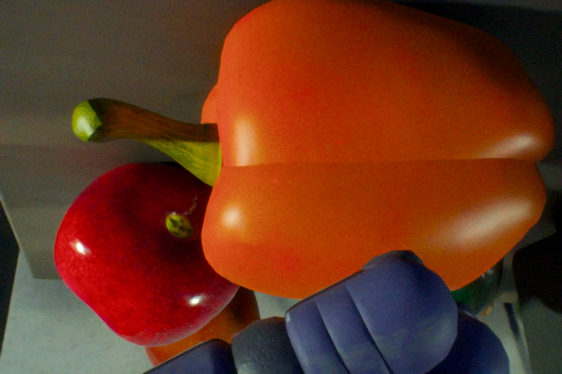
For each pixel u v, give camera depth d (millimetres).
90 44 172
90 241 205
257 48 131
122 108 137
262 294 464
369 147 122
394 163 123
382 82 124
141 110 143
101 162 243
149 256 207
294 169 122
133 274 204
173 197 227
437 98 123
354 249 121
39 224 309
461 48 133
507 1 158
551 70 188
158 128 144
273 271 126
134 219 211
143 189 220
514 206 129
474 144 125
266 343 76
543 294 298
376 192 121
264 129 123
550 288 293
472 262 131
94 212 209
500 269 243
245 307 348
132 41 170
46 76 186
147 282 205
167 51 175
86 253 205
